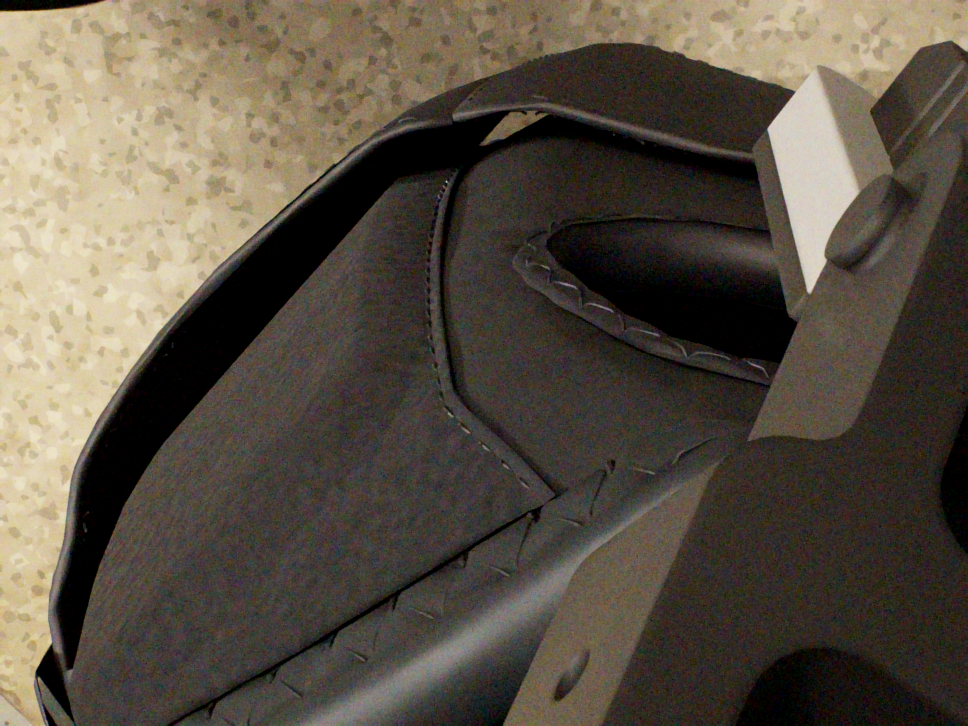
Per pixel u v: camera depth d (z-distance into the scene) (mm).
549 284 181
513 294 183
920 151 125
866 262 121
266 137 322
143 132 323
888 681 105
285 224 234
